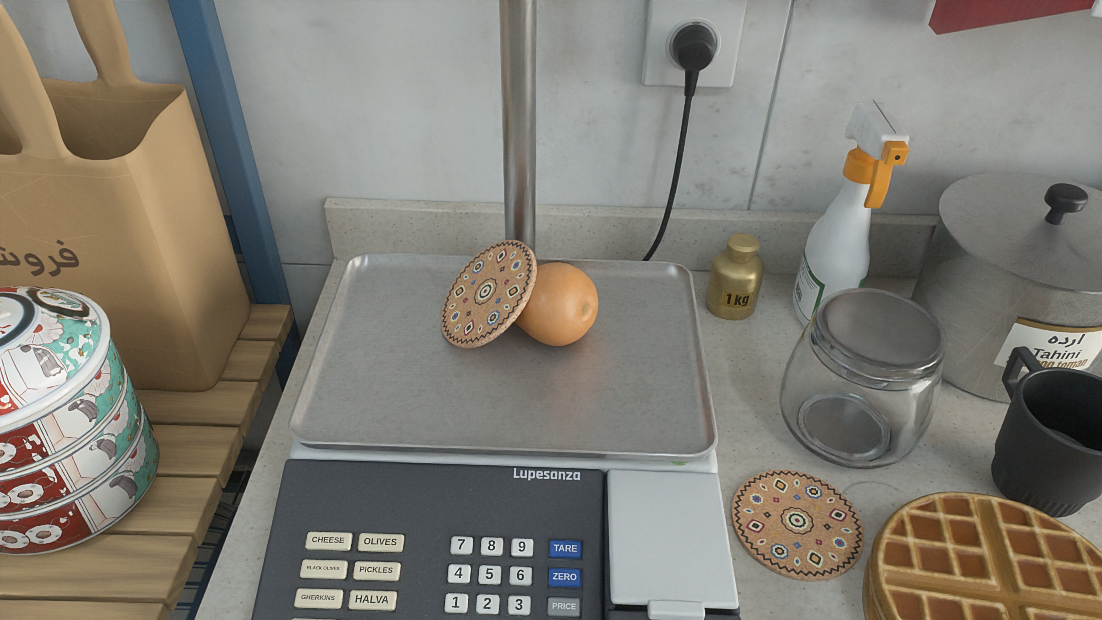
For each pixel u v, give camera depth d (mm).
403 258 748
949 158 818
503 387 637
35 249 694
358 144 830
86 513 651
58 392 585
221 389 807
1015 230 703
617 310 708
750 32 742
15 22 761
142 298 724
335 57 771
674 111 795
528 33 614
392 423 608
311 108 806
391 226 869
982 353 728
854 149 736
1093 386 647
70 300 639
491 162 838
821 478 684
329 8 741
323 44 763
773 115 793
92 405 618
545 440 597
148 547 673
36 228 680
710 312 843
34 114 612
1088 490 616
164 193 691
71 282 717
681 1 713
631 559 541
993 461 679
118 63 718
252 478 677
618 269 746
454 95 791
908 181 836
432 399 626
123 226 672
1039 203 734
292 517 580
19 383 574
